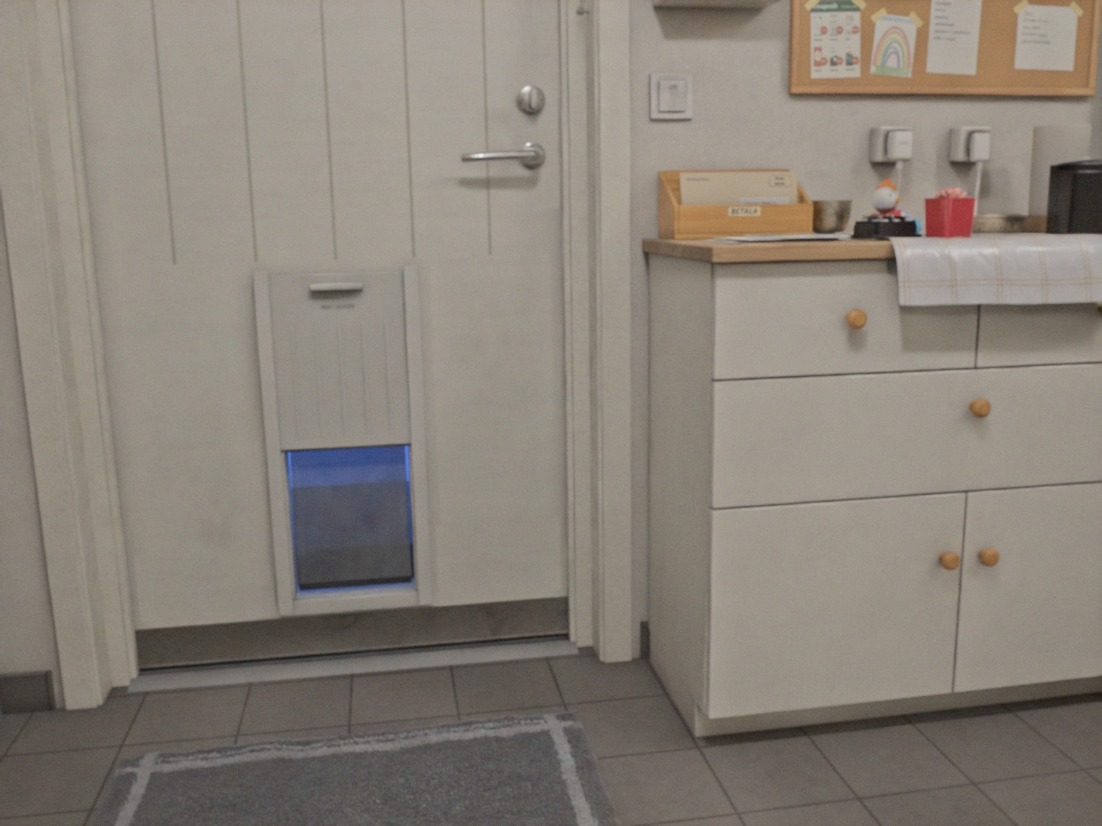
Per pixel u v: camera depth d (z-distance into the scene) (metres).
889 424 1.649
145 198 1.875
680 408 1.771
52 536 1.846
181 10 1.822
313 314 1.950
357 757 1.716
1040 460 1.710
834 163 1.965
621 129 1.871
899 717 1.836
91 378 1.887
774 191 1.849
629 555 2.042
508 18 1.918
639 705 1.902
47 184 1.770
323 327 1.958
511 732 1.794
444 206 1.968
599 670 2.050
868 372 1.626
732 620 1.672
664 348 1.853
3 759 1.742
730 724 1.790
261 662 2.091
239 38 1.847
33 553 1.859
